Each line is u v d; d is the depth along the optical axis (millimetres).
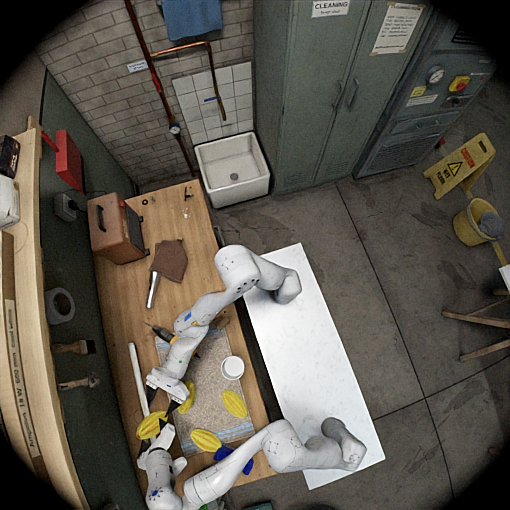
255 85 1743
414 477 1728
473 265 2180
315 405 1177
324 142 1774
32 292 492
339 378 1208
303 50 1087
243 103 1865
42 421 425
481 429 1806
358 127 1723
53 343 833
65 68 1233
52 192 1066
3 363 419
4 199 504
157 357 1140
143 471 1007
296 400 1183
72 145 1199
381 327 2044
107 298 1211
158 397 1094
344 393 1190
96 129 1681
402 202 2344
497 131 2608
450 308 2079
